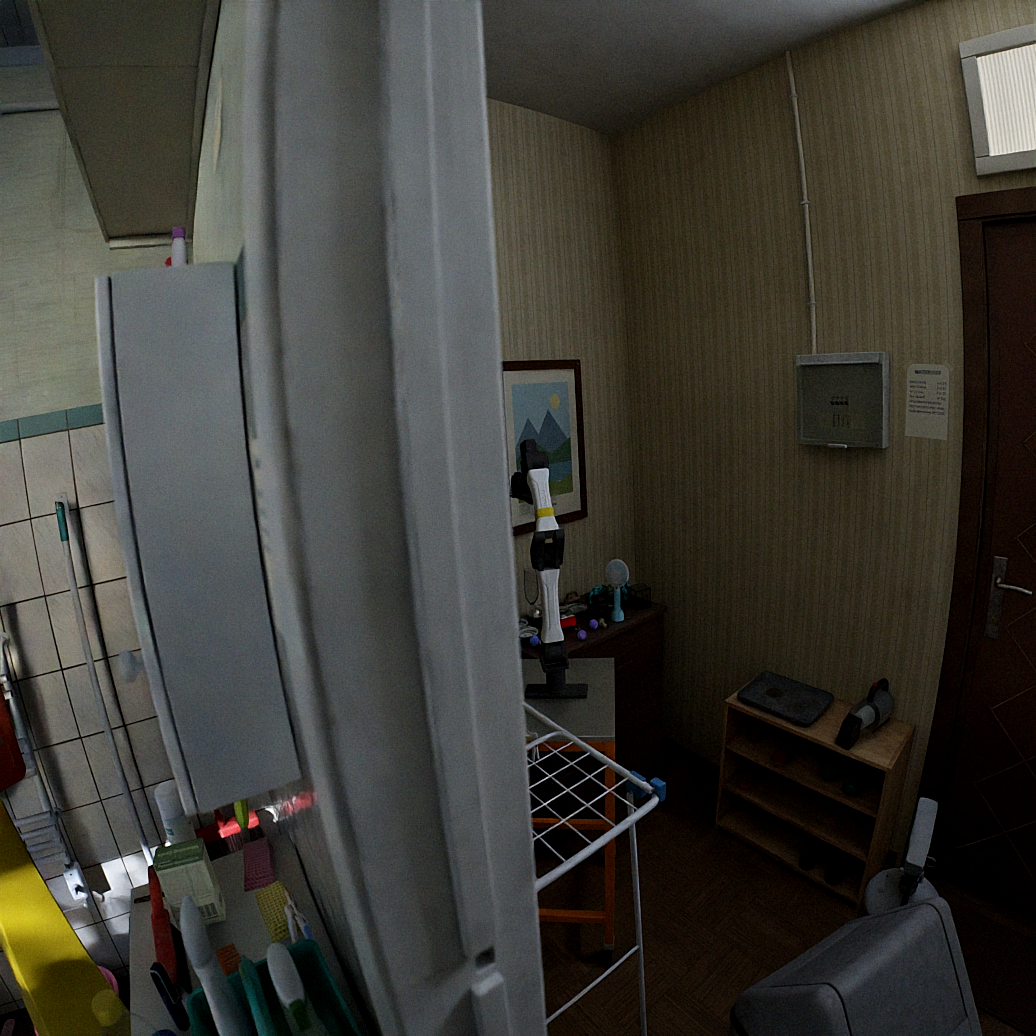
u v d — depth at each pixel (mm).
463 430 312
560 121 2169
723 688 2356
